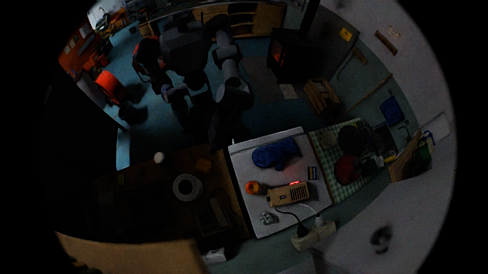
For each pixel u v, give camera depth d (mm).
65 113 456
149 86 1936
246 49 2344
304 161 824
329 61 1618
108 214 541
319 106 1839
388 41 617
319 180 793
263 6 1724
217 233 739
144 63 520
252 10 1936
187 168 848
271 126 1828
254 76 2092
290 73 1879
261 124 1826
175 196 761
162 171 826
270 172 789
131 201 712
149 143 1632
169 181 811
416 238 51
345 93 1614
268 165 781
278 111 1912
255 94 1976
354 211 502
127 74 2041
